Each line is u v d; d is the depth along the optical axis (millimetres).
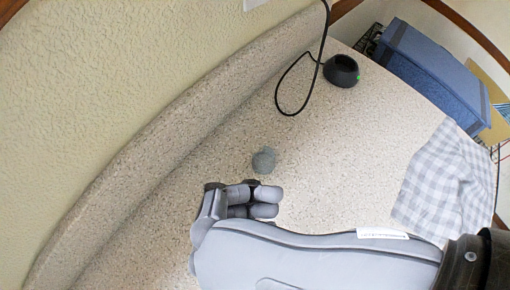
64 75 105
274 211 124
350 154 300
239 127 317
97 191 174
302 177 283
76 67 111
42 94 94
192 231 70
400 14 806
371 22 938
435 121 335
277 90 348
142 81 178
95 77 131
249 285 51
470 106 379
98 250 212
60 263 147
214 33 217
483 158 295
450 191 244
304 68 379
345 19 559
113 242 225
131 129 200
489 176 275
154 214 251
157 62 180
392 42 460
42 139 108
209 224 72
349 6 480
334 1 414
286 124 321
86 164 165
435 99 459
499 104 576
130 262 216
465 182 244
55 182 134
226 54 259
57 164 131
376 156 299
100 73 134
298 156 297
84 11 91
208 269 60
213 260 60
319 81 365
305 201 267
